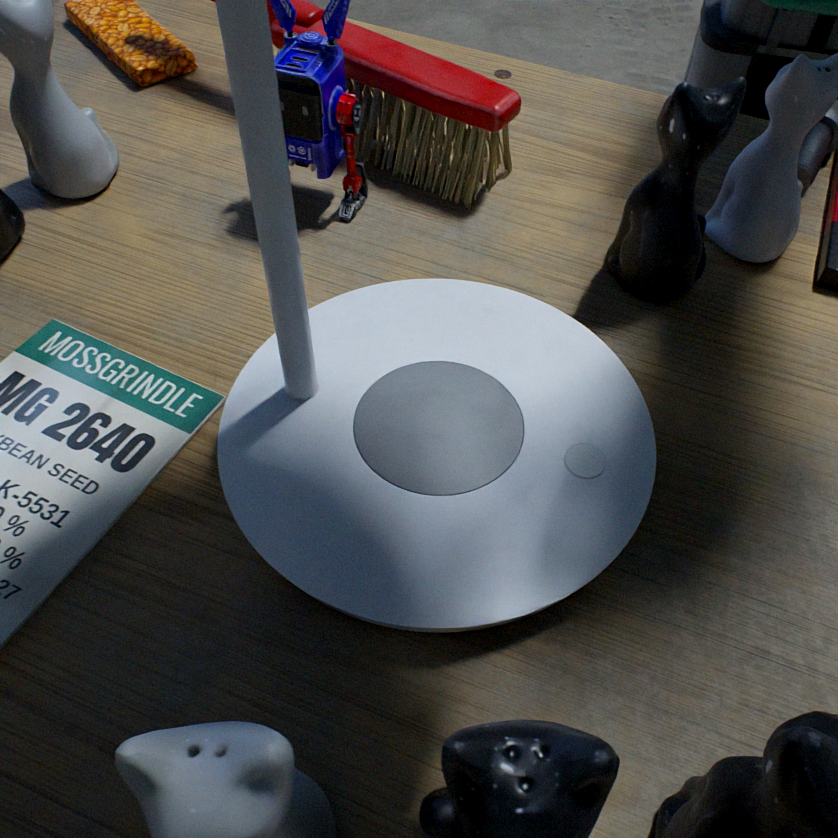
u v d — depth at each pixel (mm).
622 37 2393
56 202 461
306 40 412
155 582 317
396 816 268
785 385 399
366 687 294
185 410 368
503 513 324
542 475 337
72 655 297
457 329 389
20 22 393
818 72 383
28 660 295
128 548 325
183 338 399
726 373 402
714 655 309
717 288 442
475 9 2462
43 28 404
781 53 800
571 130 534
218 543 329
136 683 291
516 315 397
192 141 505
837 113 508
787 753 179
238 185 479
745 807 216
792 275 451
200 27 598
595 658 306
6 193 464
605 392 367
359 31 478
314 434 346
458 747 175
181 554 325
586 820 177
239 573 321
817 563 336
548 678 300
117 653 298
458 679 298
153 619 307
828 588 329
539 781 176
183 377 381
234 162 494
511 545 315
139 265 431
